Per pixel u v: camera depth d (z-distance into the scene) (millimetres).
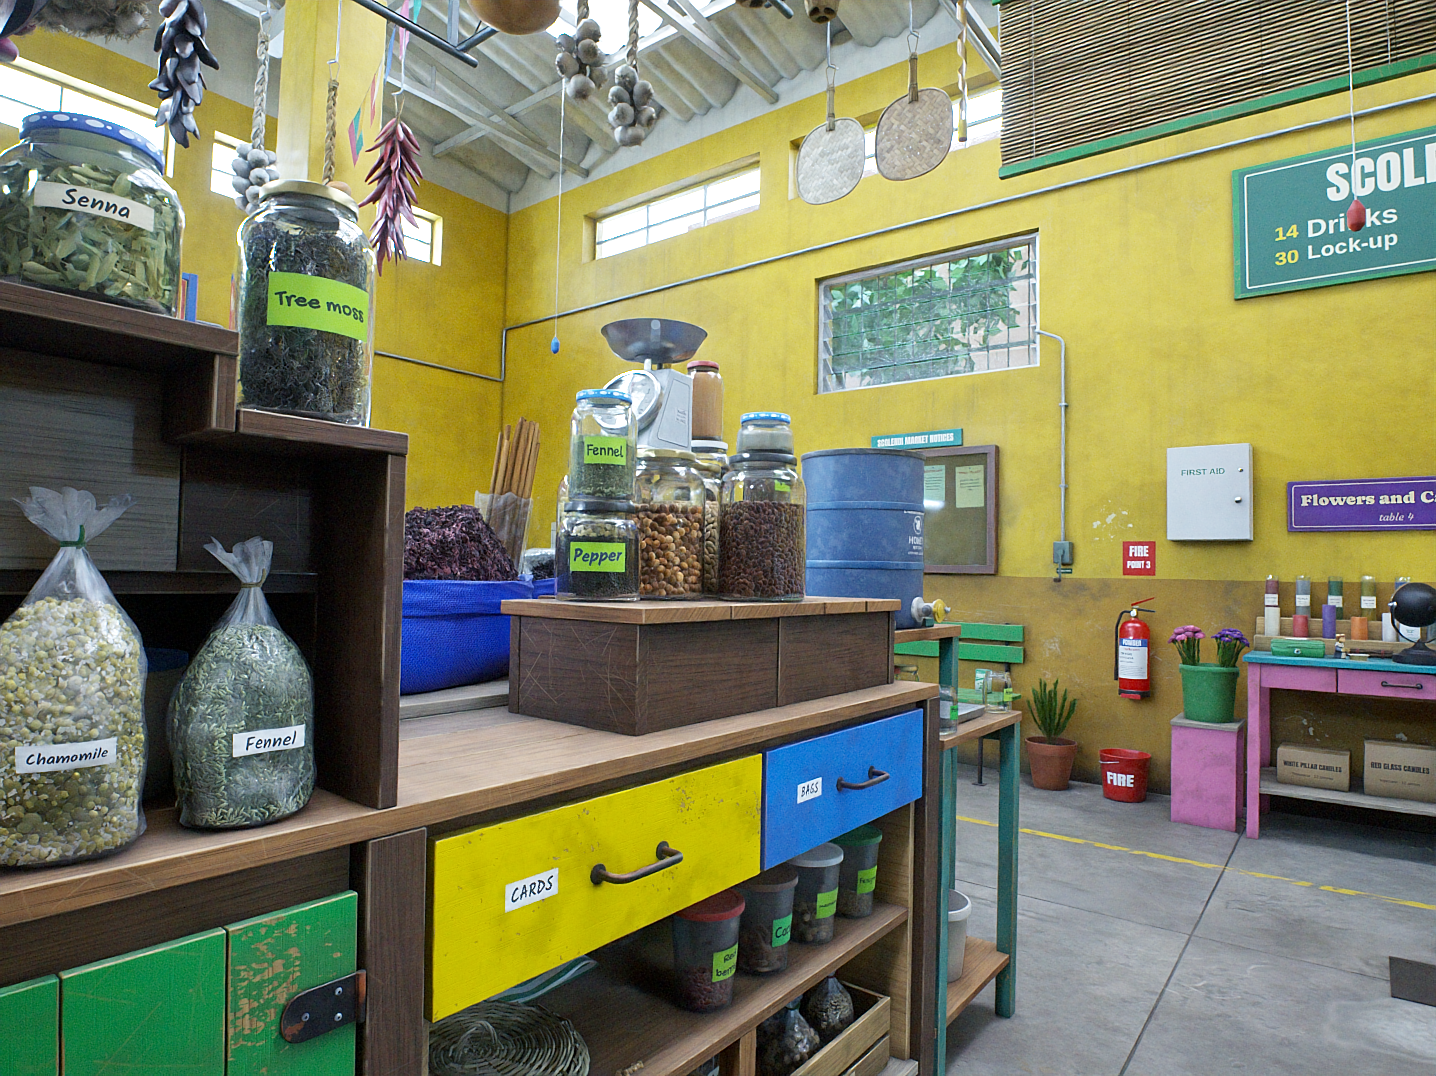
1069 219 4633
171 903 627
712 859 1119
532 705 1231
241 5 4902
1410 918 2660
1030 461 4723
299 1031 678
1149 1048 1918
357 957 735
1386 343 3733
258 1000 656
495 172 7454
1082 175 4596
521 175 7586
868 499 1986
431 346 7128
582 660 1168
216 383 636
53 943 567
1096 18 1772
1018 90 1885
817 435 5602
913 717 1608
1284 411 3974
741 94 6111
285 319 691
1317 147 3917
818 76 5700
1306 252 3911
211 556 736
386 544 749
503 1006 1178
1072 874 3075
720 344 6145
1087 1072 1823
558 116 6837
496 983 841
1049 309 4686
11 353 622
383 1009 738
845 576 1992
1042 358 4702
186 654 795
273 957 666
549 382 7312
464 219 7390
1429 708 3591
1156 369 4334
